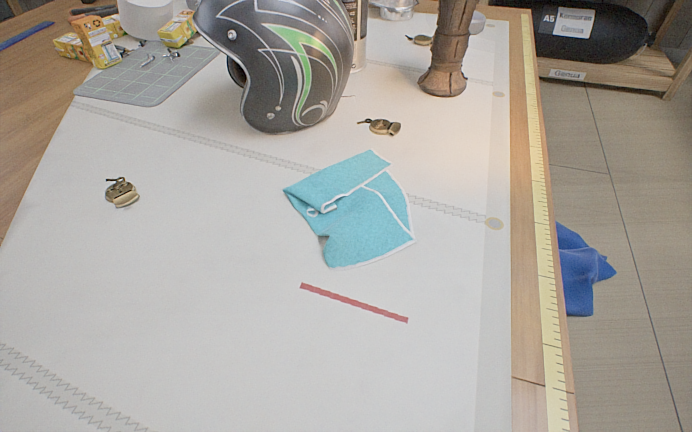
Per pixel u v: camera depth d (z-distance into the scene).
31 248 0.557
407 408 0.405
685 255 1.548
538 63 2.461
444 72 0.822
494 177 0.660
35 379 0.428
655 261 1.528
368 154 0.695
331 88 0.702
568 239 1.492
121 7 0.990
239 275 0.523
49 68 0.953
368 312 0.483
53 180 0.661
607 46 2.325
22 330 0.469
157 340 0.459
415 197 0.627
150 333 0.465
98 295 0.502
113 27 1.059
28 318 0.480
